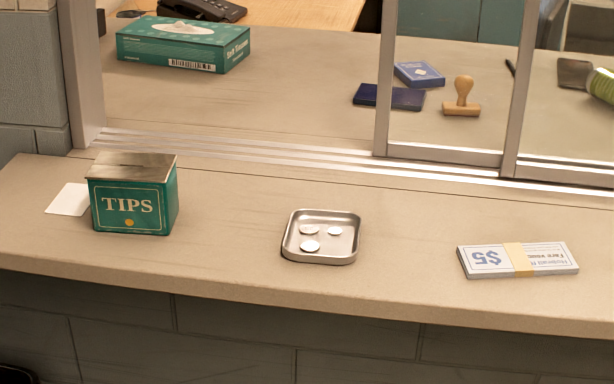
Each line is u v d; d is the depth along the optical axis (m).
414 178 1.227
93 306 1.436
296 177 1.223
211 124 1.372
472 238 1.090
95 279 1.038
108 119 1.385
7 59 1.196
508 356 1.339
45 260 1.036
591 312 0.952
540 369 1.344
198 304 1.389
